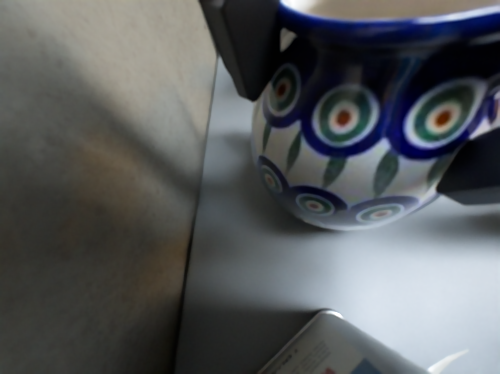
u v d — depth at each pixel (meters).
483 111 0.051
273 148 0.083
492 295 0.103
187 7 0.207
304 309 0.118
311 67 0.058
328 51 0.052
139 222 0.106
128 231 0.098
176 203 0.147
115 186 0.093
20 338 0.055
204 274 0.141
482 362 0.092
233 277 0.135
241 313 0.123
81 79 0.080
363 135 0.057
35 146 0.063
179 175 0.156
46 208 0.064
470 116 0.051
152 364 0.106
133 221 0.102
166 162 0.139
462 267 0.112
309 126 0.065
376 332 0.106
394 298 0.111
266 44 0.059
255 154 0.105
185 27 0.196
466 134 0.054
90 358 0.074
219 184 0.179
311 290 0.122
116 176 0.094
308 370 0.065
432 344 0.099
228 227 0.155
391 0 0.083
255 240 0.145
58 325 0.065
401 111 0.052
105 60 0.094
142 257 0.106
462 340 0.097
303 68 0.060
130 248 0.098
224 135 0.211
